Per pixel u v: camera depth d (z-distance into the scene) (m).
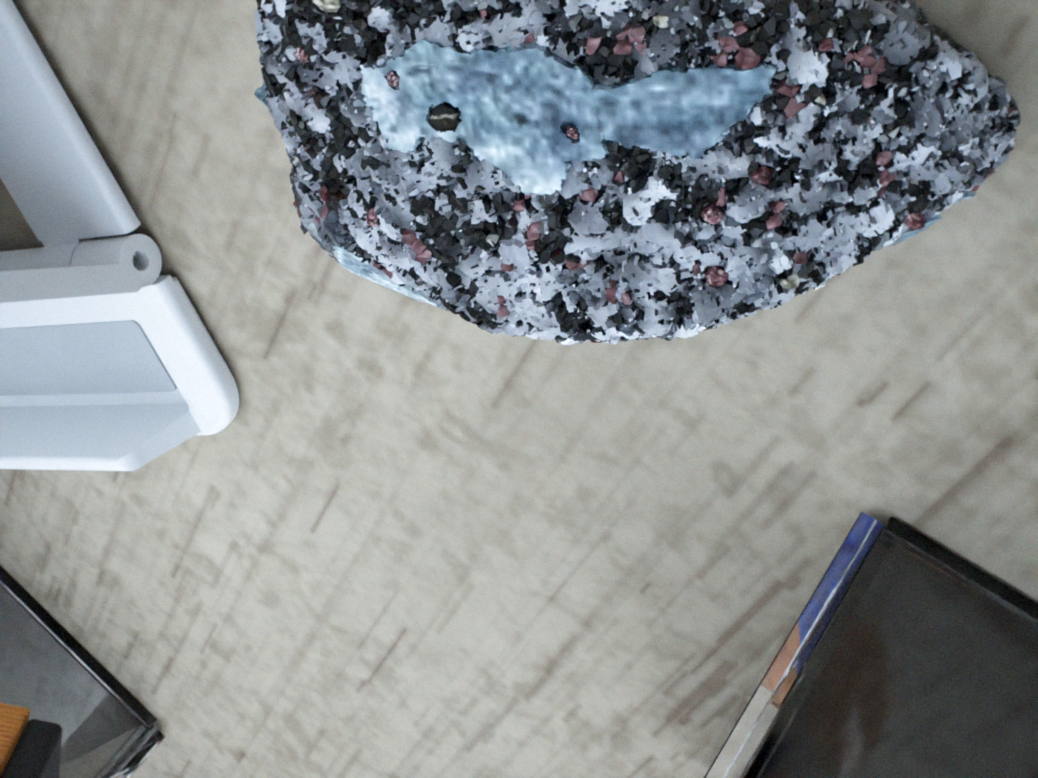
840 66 0.177
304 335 0.278
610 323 0.200
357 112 0.203
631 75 0.184
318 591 0.321
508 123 0.193
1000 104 0.180
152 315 0.287
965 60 0.177
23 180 0.282
